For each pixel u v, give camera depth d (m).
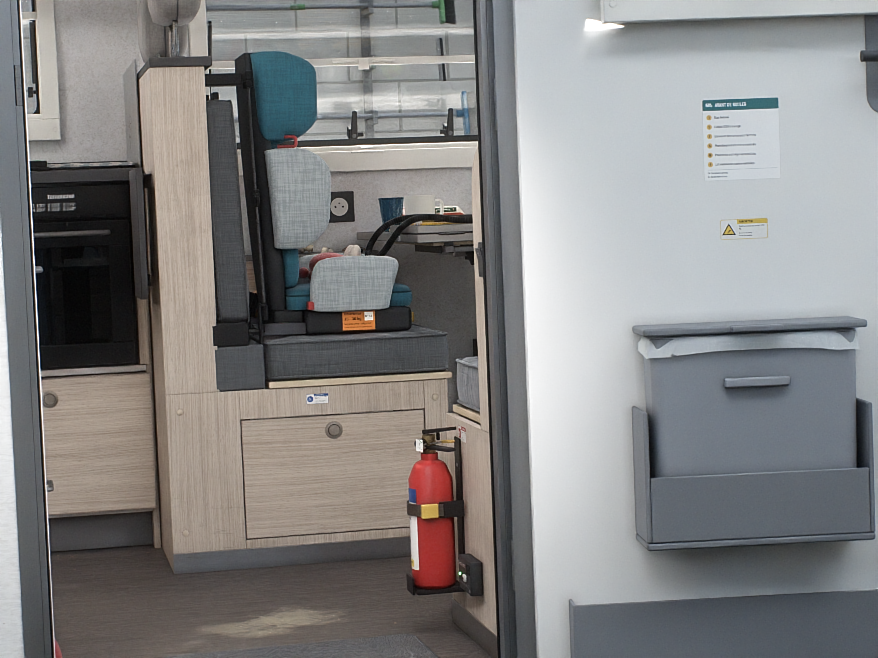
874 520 3.014
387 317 4.490
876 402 3.109
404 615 3.837
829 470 3.004
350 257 4.447
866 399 3.107
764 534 3.003
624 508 3.091
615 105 3.052
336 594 4.072
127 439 4.682
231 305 4.404
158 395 4.578
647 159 3.060
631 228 3.065
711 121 3.063
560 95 3.045
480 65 3.103
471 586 3.494
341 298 4.440
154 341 4.619
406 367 4.466
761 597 3.064
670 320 3.078
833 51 3.070
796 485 3.001
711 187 3.070
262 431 4.397
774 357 2.997
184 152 4.328
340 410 4.432
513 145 3.082
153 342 4.657
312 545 4.433
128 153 5.129
